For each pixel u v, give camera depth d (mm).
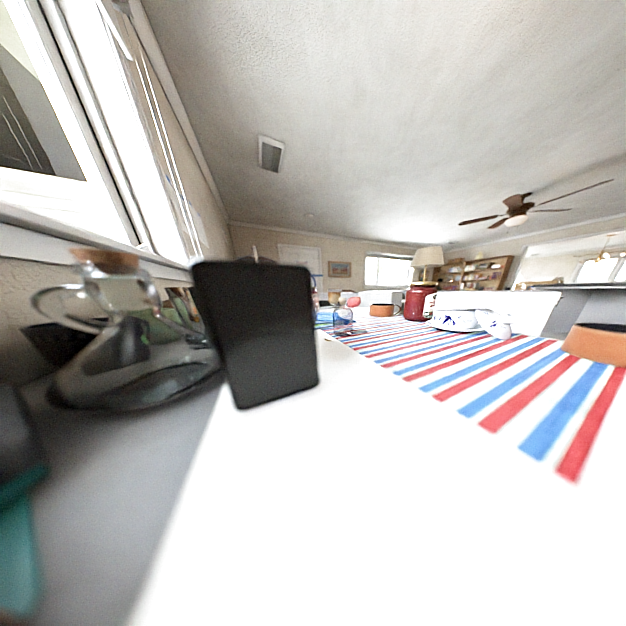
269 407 123
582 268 5346
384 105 990
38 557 61
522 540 56
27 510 74
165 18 662
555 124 1126
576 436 93
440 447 90
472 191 1896
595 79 883
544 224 2952
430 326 367
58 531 68
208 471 80
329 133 1162
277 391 127
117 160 540
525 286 2698
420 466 80
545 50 771
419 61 801
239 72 829
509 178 1679
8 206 175
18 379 188
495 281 4030
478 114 1052
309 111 1016
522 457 84
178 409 138
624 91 941
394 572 51
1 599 52
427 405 122
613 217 2606
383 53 772
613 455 84
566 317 1463
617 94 955
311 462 83
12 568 58
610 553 53
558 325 1490
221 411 120
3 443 76
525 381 148
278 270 101
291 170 1513
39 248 219
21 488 80
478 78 870
